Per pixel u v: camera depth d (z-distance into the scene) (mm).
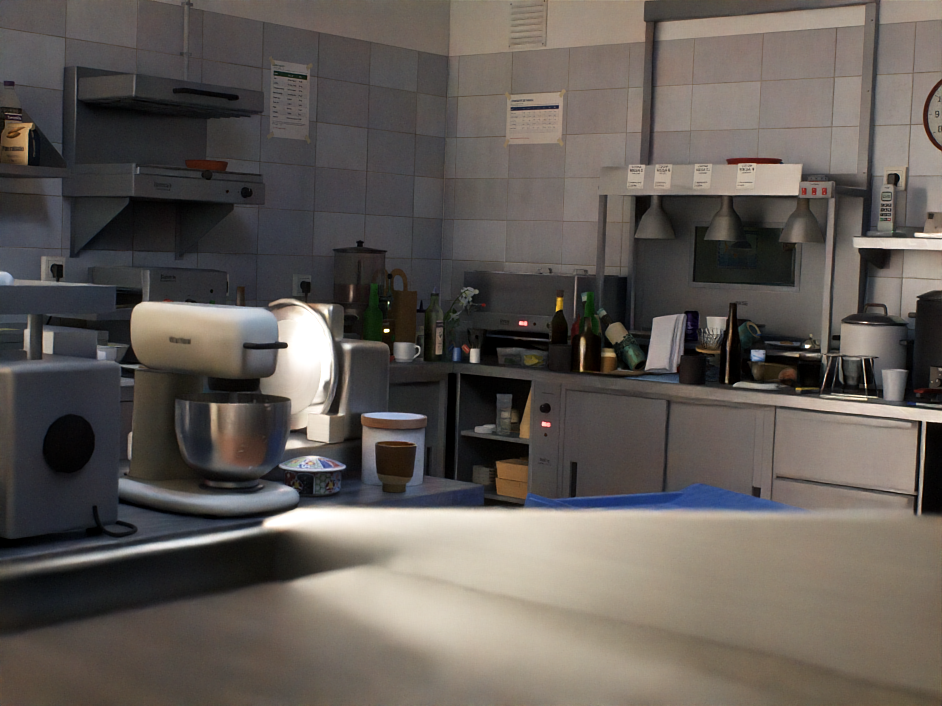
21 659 511
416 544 664
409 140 6466
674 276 5868
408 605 608
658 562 582
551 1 6253
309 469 2717
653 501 3102
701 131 5806
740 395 4990
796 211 5332
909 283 5280
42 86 5047
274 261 5911
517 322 5913
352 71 6171
